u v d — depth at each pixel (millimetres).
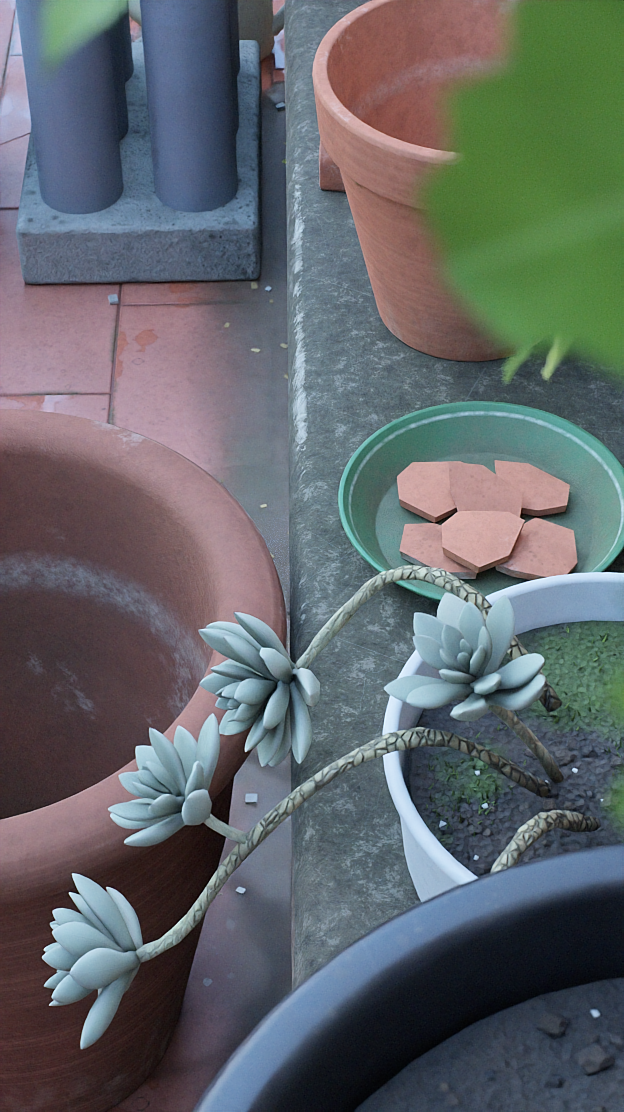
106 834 1027
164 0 1786
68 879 1027
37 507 1264
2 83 2233
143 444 1223
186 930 967
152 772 897
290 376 1325
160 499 1201
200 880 1194
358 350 1311
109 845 1028
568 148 120
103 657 1326
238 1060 612
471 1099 643
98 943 968
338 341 1318
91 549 1272
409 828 911
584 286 126
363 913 1007
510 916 649
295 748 1011
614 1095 644
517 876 657
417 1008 649
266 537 1732
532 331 130
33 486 1253
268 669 1019
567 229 125
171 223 1932
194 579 1206
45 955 973
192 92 1849
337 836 1041
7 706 1367
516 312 130
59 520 1267
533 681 860
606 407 1268
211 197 1934
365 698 1105
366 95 1281
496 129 121
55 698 1361
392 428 1221
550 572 1154
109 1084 1315
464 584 964
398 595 1158
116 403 1857
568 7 114
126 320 1941
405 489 1201
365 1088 651
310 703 989
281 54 2265
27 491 1257
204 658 1220
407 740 895
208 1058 1384
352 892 1016
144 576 1257
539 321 129
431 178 126
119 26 1961
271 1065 610
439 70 1305
